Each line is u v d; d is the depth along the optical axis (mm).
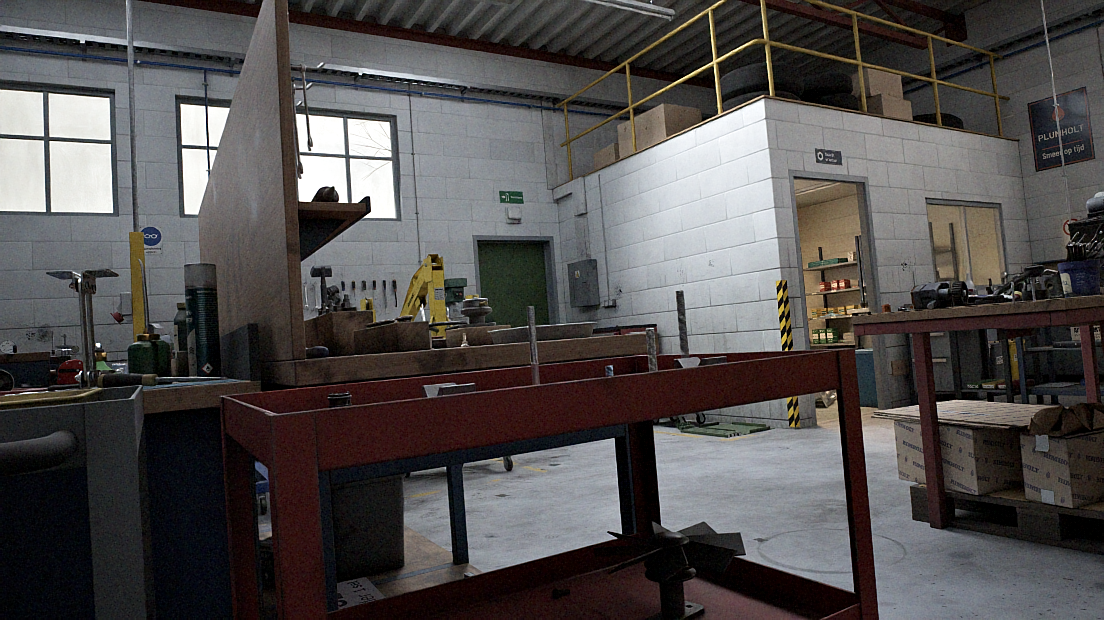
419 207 7714
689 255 6594
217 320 1492
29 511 1061
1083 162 7331
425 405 595
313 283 7015
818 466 4114
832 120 6168
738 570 1072
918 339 2785
